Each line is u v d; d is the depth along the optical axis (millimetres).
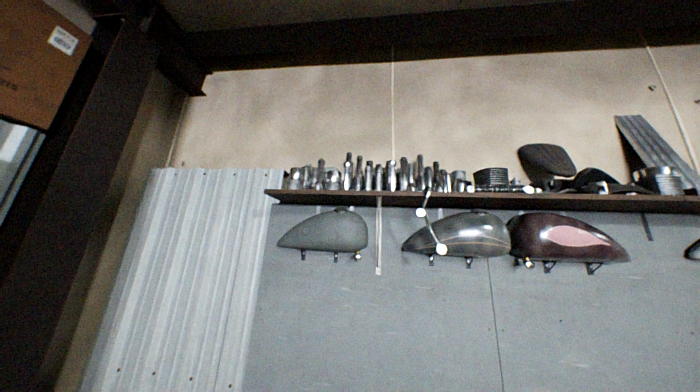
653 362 886
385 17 1388
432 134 1498
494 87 1546
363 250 1141
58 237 999
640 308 941
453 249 968
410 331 1013
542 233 923
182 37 1594
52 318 984
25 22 962
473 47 1684
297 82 1766
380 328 1031
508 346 955
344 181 1114
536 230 936
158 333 1183
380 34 1501
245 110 1743
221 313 1186
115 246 1477
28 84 974
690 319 911
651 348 899
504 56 1619
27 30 968
